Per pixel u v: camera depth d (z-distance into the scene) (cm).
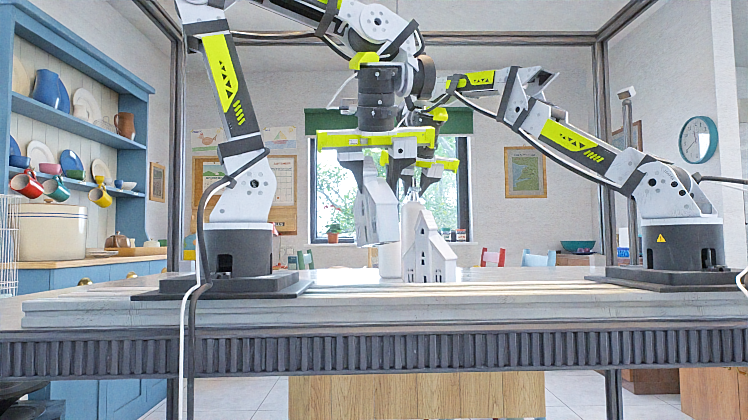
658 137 325.5
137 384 254.0
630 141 143.8
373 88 68.4
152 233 364.4
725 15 273.6
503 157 429.2
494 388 162.5
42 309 53.2
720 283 56.4
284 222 416.3
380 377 162.5
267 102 431.6
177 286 54.8
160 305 53.6
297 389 162.1
